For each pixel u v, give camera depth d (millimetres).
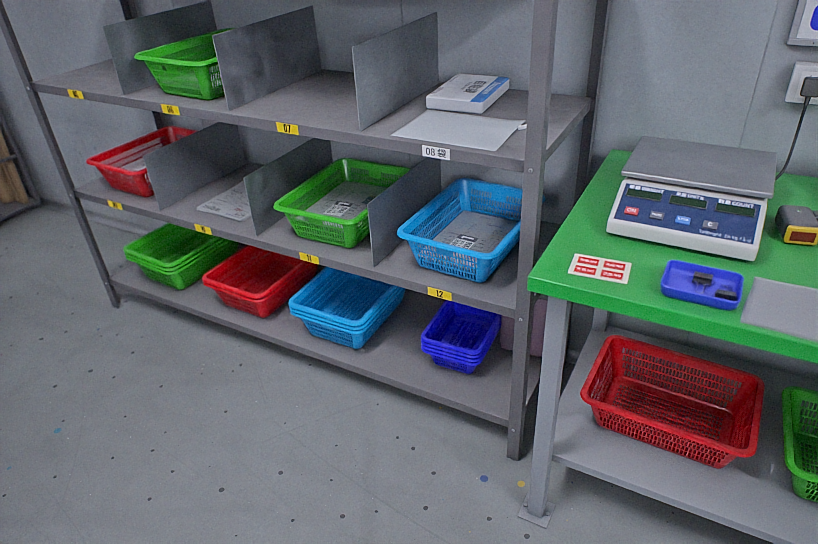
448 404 1801
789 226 1182
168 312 2464
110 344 2306
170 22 1915
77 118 2844
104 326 2404
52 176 3226
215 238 2369
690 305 1051
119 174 2106
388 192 1657
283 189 1928
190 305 2258
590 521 1585
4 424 1979
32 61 2787
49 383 2137
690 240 1176
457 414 1922
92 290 2629
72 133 2927
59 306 2538
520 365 1558
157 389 2084
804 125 1425
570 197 1814
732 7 1376
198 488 1731
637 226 1215
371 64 1438
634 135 1629
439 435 1853
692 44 1453
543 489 1527
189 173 2123
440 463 1764
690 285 1096
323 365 2148
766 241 1215
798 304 1038
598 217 1332
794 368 1745
